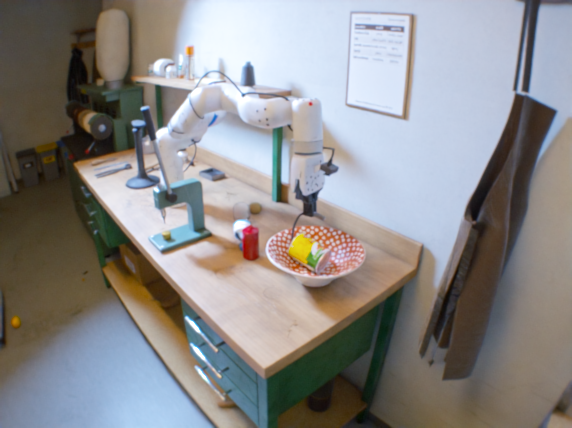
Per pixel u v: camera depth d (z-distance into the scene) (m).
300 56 1.303
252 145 1.676
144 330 1.832
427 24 0.904
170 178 1.460
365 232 1.276
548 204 0.791
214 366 1.119
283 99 0.950
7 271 2.454
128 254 2.183
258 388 0.915
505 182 0.759
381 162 1.175
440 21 0.872
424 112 1.006
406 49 0.975
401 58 0.998
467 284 0.876
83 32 4.072
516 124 0.764
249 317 0.936
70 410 1.482
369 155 1.204
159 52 2.163
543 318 0.858
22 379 1.590
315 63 1.260
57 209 3.492
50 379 1.630
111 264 2.359
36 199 3.711
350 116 1.217
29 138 4.098
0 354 1.715
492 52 0.793
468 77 0.869
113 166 1.965
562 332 0.816
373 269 1.141
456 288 0.894
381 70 1.063
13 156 4.015
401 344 1.311
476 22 0.795
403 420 1.398
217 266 1.138
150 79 1.868
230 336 0.872
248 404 1.008
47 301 2.205
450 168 0.994
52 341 1.884
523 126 0.743
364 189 1.261
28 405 1.457
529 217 0.842
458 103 0.917
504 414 1.007
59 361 1.756
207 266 1.136
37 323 1.999
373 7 1.013
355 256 1.064
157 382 1.733
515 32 0.727
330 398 1.419
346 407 1.453
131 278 2.235
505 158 0.809
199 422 1.538
